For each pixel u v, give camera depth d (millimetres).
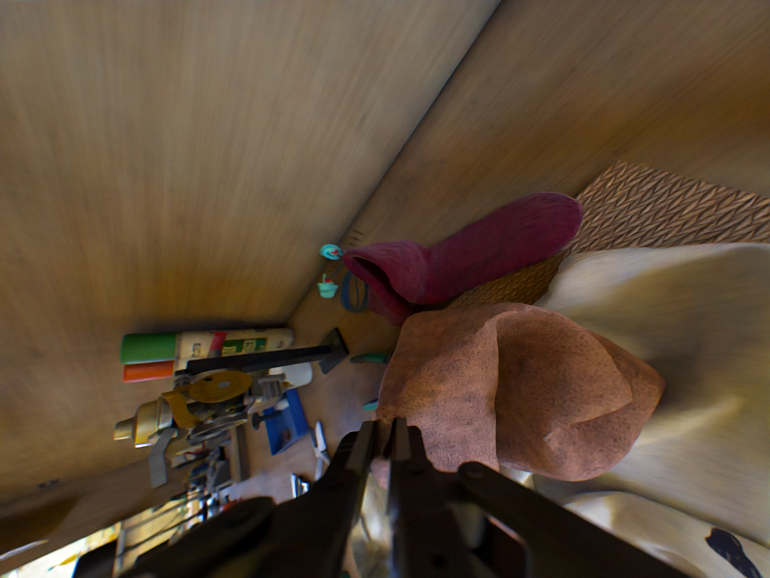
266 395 222
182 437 167
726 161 105
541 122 160
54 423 436
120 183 182
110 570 650
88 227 198
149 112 157
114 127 157
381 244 172
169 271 266
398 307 196
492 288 173
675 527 93
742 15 104
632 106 128
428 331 166
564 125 150
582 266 118
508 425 132
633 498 107
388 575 219
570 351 97
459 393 108
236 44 148
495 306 108
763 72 100
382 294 180
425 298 197
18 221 177
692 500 102
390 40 177
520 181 167
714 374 83
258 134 193
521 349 121
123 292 264
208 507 865
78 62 131
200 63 149
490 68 189
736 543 87
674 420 91
